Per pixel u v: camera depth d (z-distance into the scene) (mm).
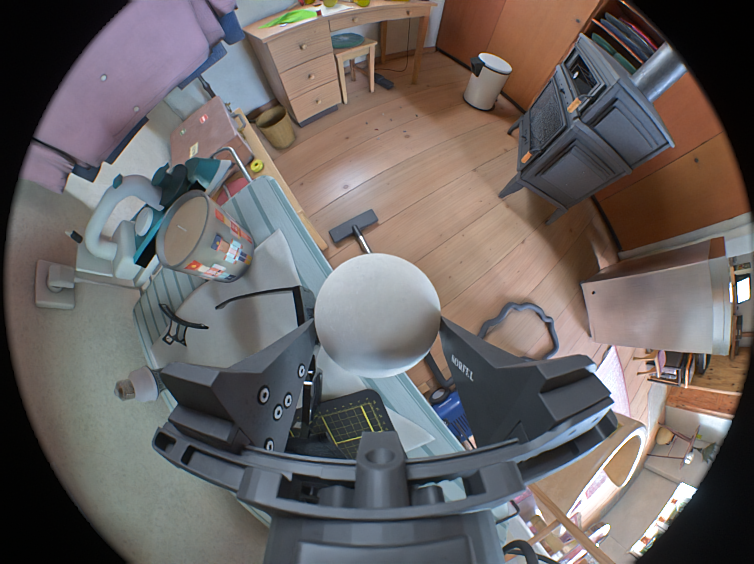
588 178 645
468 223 1150
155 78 110
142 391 137
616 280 757
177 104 685
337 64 894
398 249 1126
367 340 93
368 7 514
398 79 1302
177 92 614
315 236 918
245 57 730
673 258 425
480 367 79
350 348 96
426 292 103
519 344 1074
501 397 64
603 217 1189
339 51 808
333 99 1092
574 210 1189
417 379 1050
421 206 1157
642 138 293
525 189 1191
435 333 108
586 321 1093
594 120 413
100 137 95
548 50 625
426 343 103
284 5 504
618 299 760
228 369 60
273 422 71
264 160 680
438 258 1123
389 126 1226
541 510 484
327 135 1213
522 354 1068
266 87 1056
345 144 1203
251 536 157
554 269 1130
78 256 106
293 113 1052
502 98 1312
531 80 944
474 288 1108
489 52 1003
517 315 1094
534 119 849
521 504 892
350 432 214
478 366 80
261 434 62
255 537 160
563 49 531
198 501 143
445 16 924
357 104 1253
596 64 275
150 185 173
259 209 248
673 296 388
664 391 980
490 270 1121
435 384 1047
